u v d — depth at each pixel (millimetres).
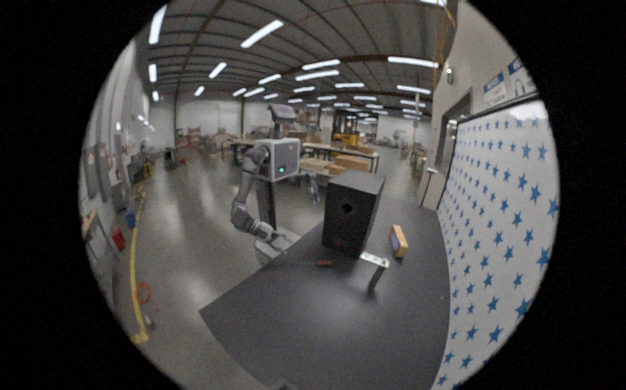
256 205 2481
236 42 4699
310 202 2747
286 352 240
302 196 2957
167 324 360
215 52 4997
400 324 313
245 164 766
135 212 1424
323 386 133
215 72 5658
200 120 11479
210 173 3995
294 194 3017
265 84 13984
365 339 285
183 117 9619
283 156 950
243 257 1403
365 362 205
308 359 225
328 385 136
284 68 10108
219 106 12745
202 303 761
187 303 683
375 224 902
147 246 979
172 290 709
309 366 201
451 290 375
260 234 500
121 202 1196
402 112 19944
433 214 1034
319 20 3699
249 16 2701
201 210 2092
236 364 375
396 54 5669
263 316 347
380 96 16525
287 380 142
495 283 135
